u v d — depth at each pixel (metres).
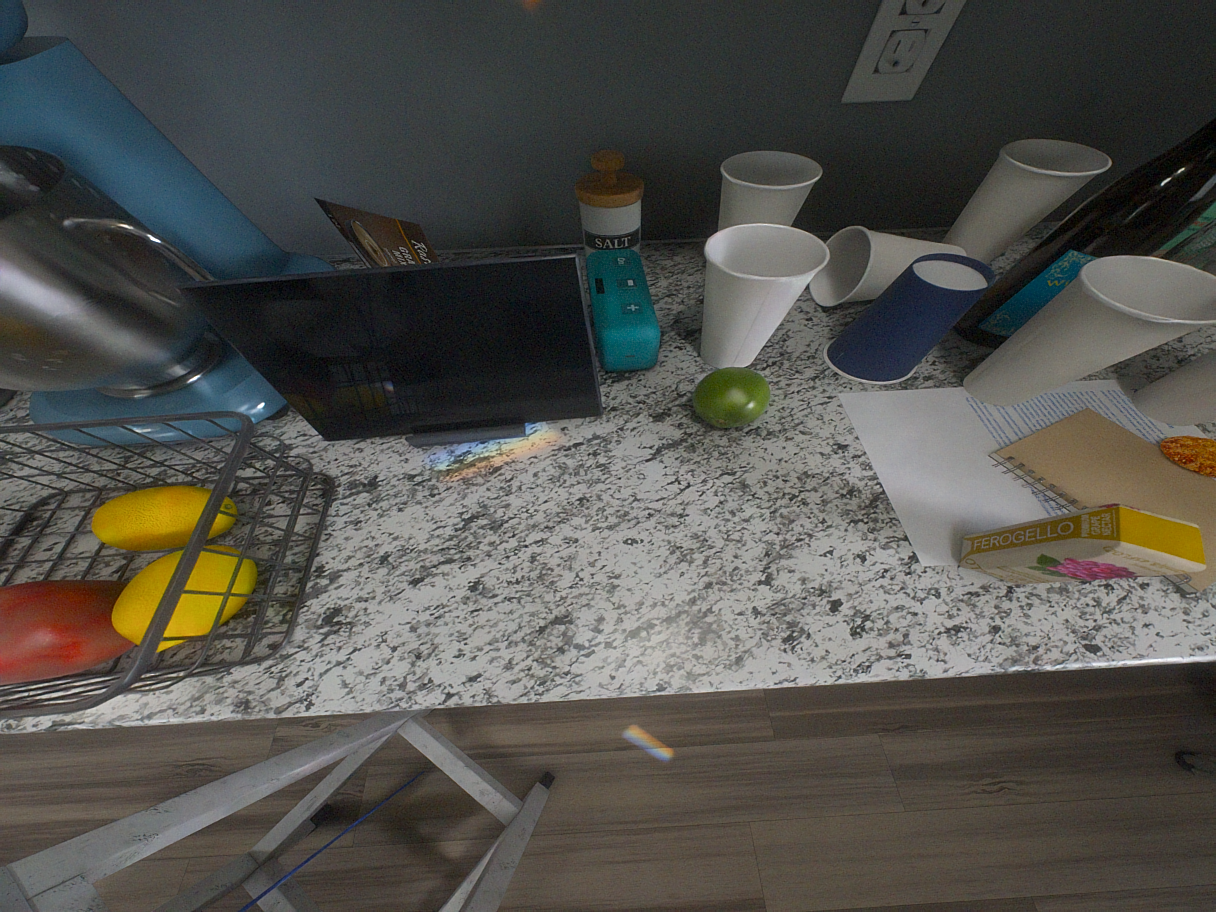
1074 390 0.371
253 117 0.370
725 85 0.366
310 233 0.481
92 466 0.346
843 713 0.971
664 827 0.867
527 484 0.329
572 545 0.300
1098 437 0.334
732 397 0.307
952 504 0.312
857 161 0.436
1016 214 0.382
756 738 0.948
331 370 0.289
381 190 0.438
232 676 0.257
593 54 0.341
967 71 0.366
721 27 0.329
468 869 0.837
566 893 0.816
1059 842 0.843
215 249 0.374
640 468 0.335
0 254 0.214
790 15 0.325
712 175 0.442
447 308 0.262
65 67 0.274
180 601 0.232
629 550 0.297
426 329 0.272
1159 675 1.002
